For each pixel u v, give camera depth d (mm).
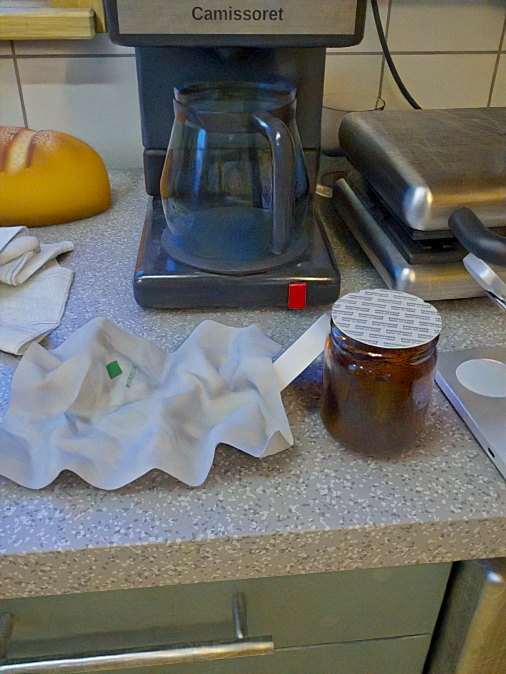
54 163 699
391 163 564
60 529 380
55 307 576
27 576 378
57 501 398
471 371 493
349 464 426
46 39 780
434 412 470
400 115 669
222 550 383
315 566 401
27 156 689
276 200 488
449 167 543
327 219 746
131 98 827
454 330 559
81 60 796
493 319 575
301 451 436
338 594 486
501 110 689
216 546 381
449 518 391
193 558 384
